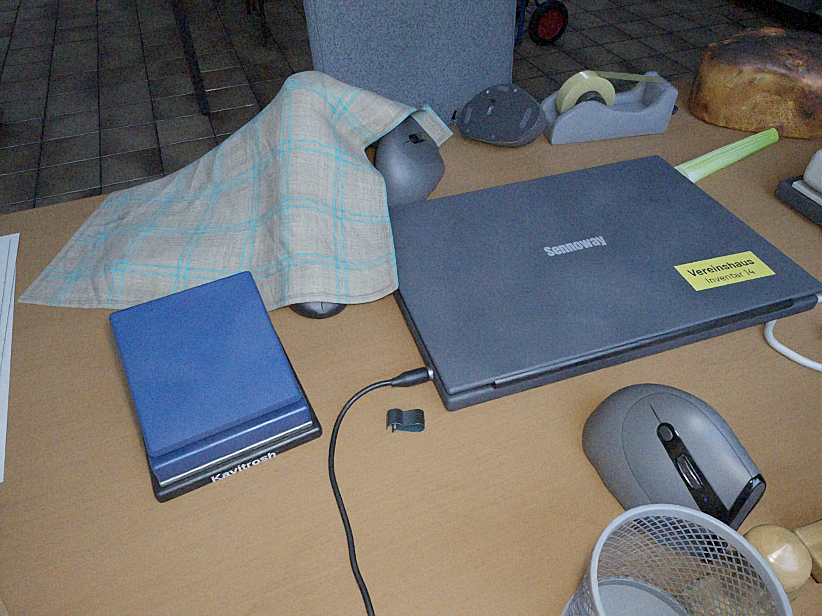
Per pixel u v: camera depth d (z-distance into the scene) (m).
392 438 0.422
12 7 3.296
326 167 0.535
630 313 0.464
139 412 0.377
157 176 2.039
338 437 0.423
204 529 0.376
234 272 0.538
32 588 0.351
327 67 0.990
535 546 0.366
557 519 0.378
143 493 0.394
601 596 0.342
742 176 0.660
